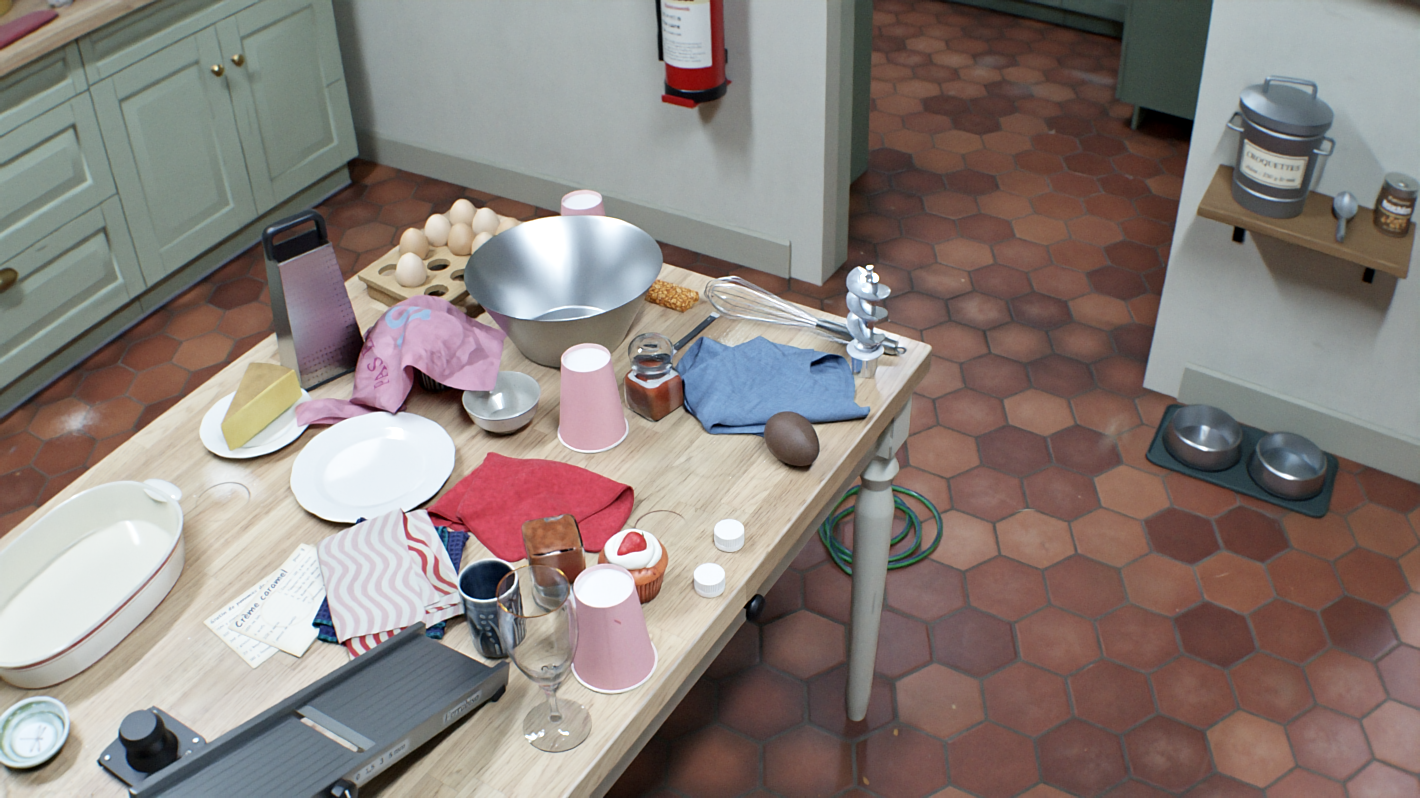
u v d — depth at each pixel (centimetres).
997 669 226.6
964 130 398.1
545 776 119.4
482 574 130.4
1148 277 327.7
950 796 205.5
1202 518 254.8
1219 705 216.3
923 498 261.8
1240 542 248.6
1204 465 264.9
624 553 133.5
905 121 403.9
